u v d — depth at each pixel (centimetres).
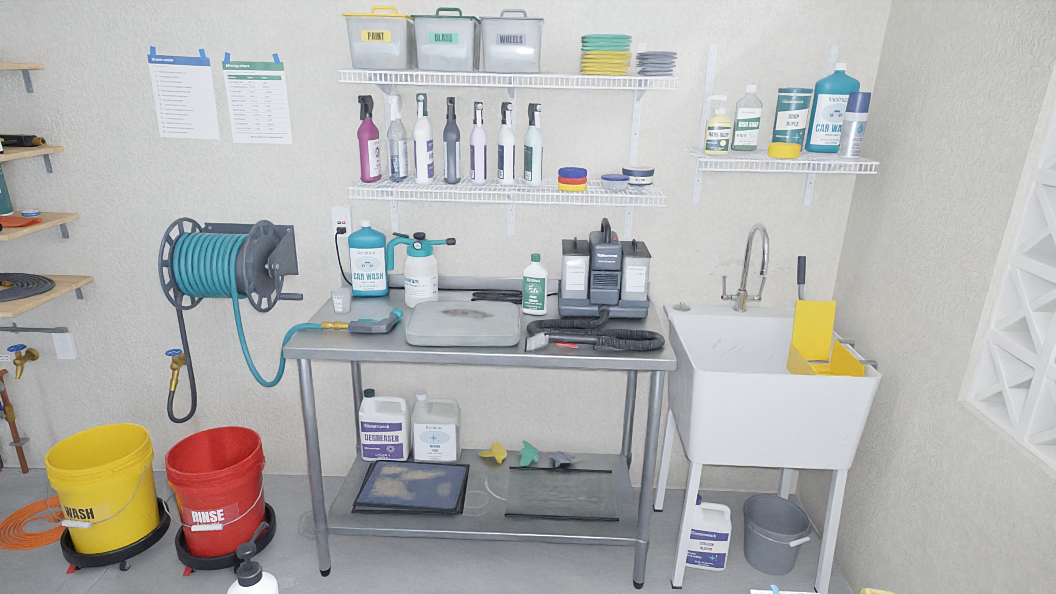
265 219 246.1
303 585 225.8
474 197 240.5
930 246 187.4
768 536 228.2
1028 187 153.9
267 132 234.8
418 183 215.4
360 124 232.9
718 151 208.5
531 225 243.3
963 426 171.0
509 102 210.8
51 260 254.7
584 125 230.3
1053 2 146.4
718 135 206.9
